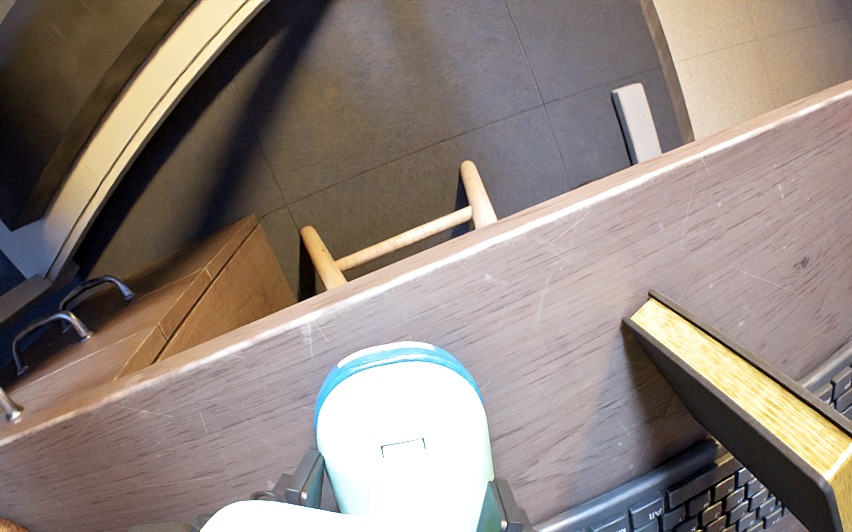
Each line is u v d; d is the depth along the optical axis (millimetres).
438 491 162
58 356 444
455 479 167
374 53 862
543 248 218
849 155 236
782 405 135
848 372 260
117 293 684
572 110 944
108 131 680
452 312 219
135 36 568
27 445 202
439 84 894
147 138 720
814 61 1002
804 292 254
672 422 259
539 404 239
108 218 852
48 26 528
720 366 168
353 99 878
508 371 231
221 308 551
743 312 248
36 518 215
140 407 208
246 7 681
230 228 809
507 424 239
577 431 248
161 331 396
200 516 129
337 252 946
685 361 181
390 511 161
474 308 220
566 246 219
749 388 151
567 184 982
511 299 222
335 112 879
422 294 215
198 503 226
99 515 220
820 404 121
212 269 573
